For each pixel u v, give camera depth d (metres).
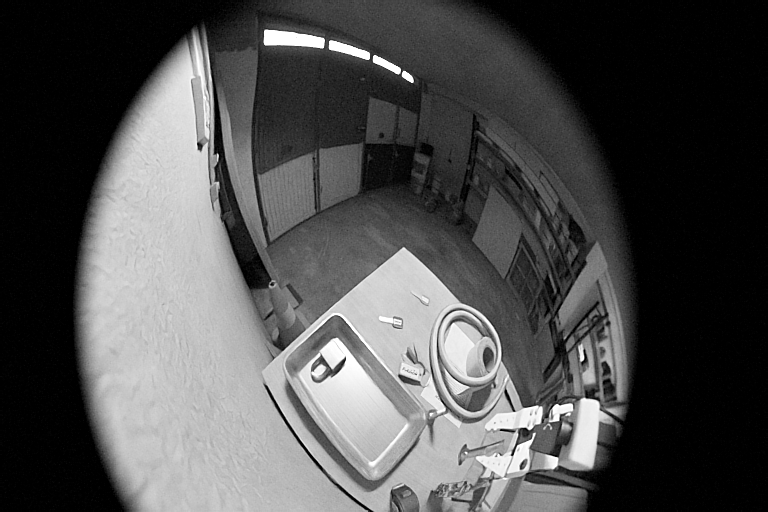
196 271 0.136
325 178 1.768
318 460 0.232
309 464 0.216
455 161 2.126
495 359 0.280
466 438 0.244
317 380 0.298
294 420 0.262
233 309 0.352
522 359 1.239
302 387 0.282
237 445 0.078
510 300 1.701
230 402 0.116
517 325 1.497
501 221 1.548
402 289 0.408
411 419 0.269
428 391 0.301
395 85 0.833
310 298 1.447
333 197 2.062
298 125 0.971
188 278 0.100
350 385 0.299
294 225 1.876
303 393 0.264
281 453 0.156
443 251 1.894
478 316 0.363
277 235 1.766
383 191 2.495
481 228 1.935
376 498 0.196
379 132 1.675
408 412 0.274
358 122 1.368
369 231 1.909
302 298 1.442
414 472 0.223
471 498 0.127
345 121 1.260
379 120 1.479
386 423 0.269
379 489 0.207
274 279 1.400
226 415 0.092
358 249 1.751
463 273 1.761
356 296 0.390
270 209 1.493
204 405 0.062
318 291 1.483
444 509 0.147
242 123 0.416
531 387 0.983
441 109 1.249
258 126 0.630
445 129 1.682
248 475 0.060
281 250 1.704
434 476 0.211
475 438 0.239
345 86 0.723
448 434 0.256
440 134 1.897
